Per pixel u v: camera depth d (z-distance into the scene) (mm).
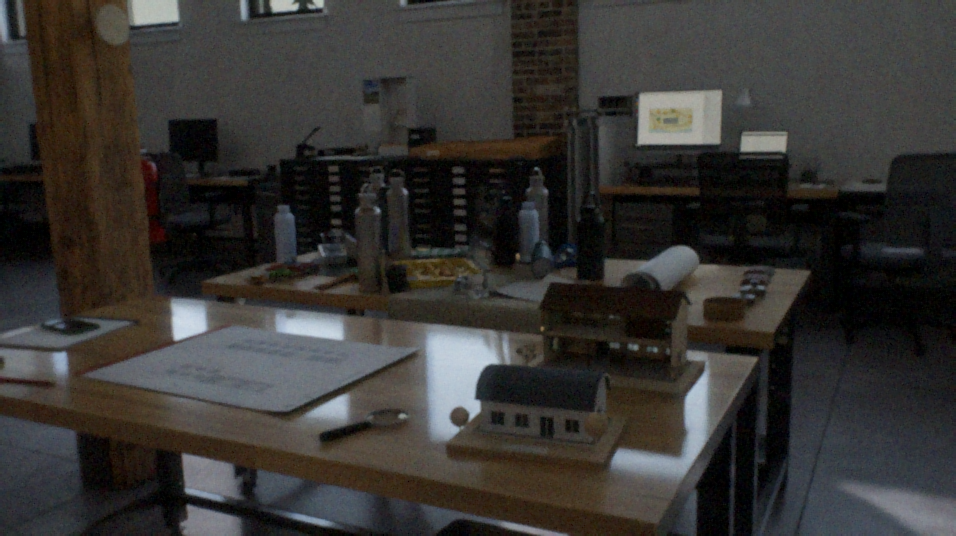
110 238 2923
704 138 5694
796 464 3093
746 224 4778
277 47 7686
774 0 5769
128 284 3003
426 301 2469
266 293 2741
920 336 4346
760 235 4742
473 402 1618
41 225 9076
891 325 4630
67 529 2760
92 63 2816
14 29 9356
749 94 5947
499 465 1332
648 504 1189
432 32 6964
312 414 1579
